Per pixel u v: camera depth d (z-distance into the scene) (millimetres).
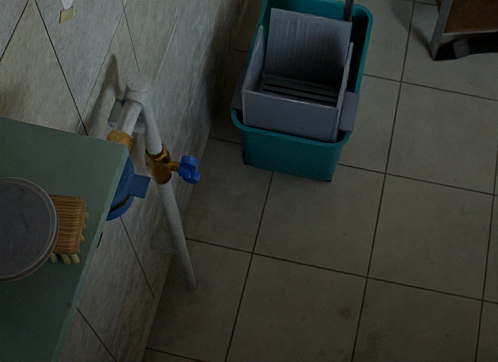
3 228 735
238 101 2022
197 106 2023
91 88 1203
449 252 2117
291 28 2033
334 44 2030
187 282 1997
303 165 2125
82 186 825
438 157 2266
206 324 2008
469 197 2202
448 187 2217
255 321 2014
